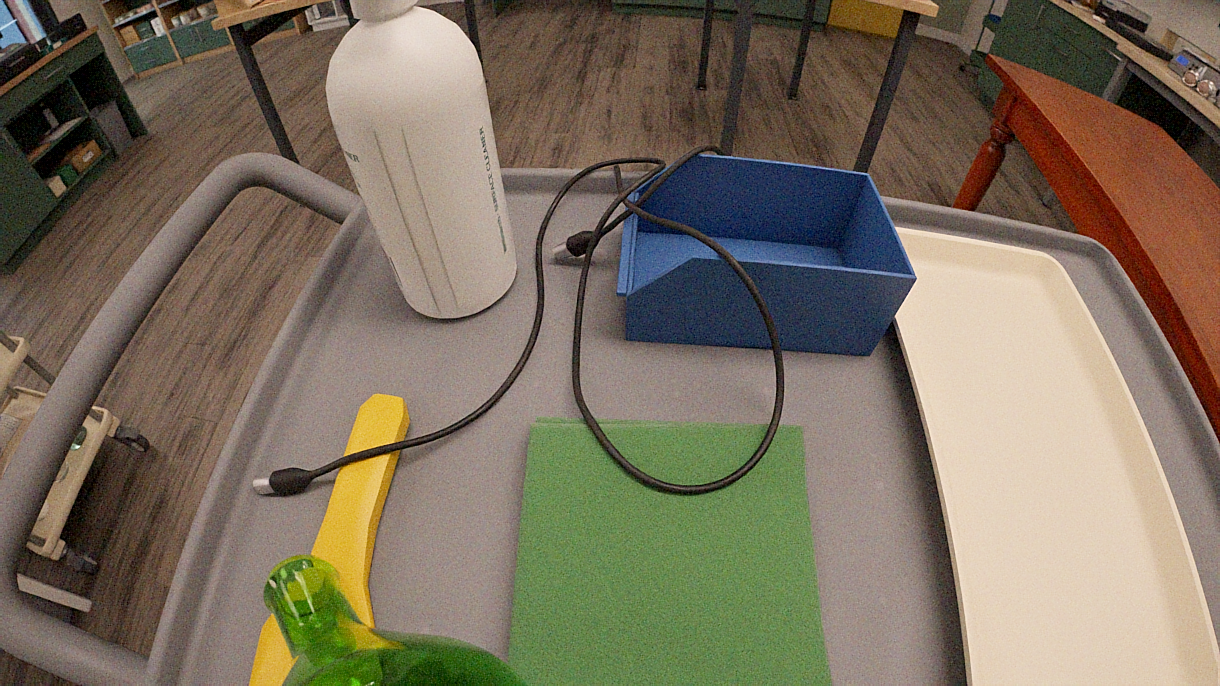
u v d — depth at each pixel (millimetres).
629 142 2062
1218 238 614
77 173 2177
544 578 218
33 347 1423
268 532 238
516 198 411
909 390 294
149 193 2086
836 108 2351
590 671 194
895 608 215
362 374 304
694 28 3070
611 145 2047
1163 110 1416
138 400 1277
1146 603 189
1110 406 269
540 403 292
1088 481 244
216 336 1442
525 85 2454
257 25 1330
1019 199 1940
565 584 217
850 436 276
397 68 195
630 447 258
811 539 233
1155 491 217
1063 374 297
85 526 997
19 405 1007
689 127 2150
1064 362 303
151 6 3148
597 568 224
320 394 295
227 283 1598
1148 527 215
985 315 332
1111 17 1470
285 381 296
